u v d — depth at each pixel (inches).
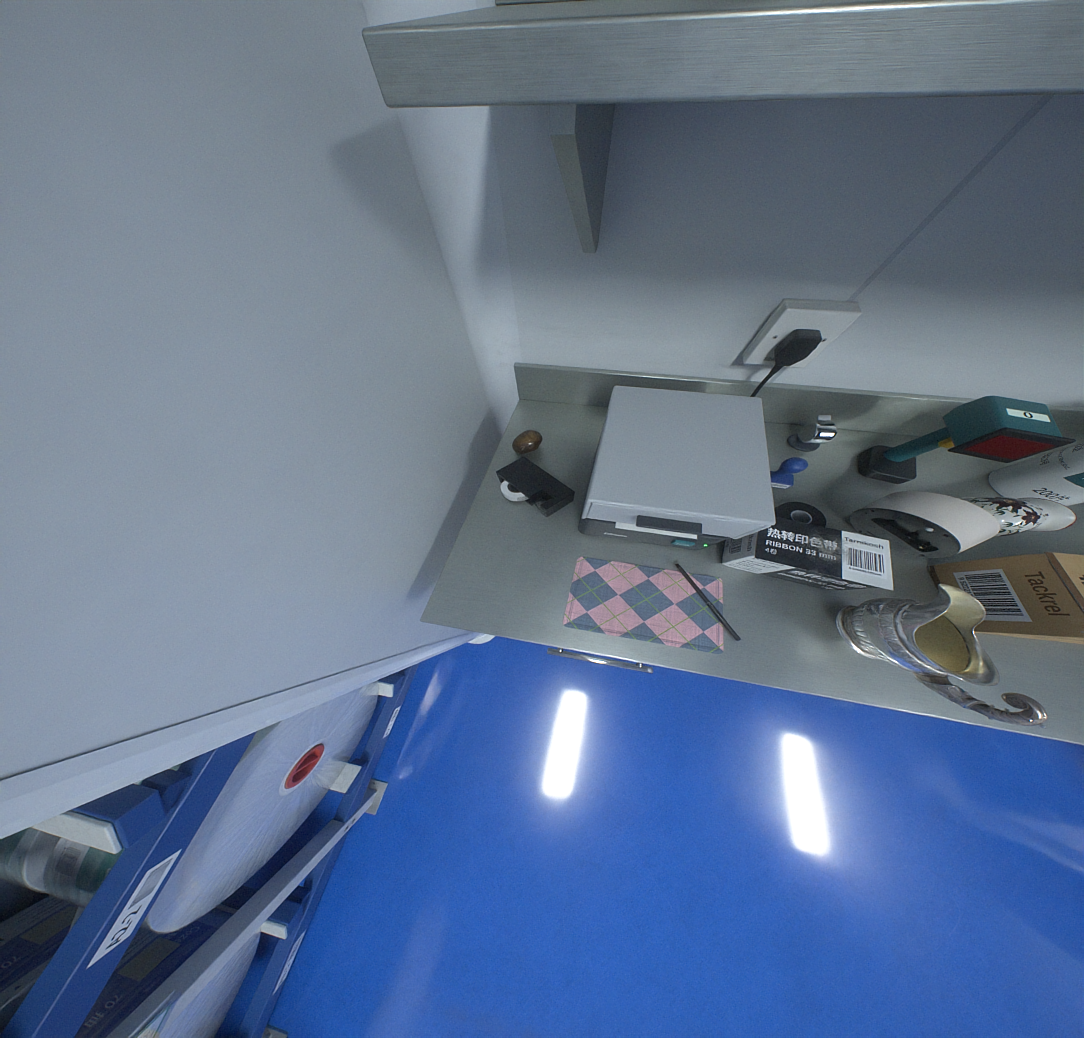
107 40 4.44
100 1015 18.09
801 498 18.32
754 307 14.74
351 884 32.86
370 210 9.25
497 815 35.20
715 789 35.69
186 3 5.04
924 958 29.18
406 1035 27.99
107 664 6.04
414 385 13.43
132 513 5.87
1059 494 16.17
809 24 4.33
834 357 16.55
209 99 5.54
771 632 14.69
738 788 35.67
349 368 9.90
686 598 15.54
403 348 12.16
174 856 15.08
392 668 18.04
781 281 13.50
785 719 38.78
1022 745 36.74
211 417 6.70
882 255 12.06
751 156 10.15
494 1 8.25
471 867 33.19
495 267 14.87
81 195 4.54
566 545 17.31
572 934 30.63
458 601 15.93
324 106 7.37
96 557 5.56
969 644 11.62
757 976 28.98
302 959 30.41
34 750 5.40
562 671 42.31
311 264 7.96
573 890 32.11
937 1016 27.56
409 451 14.27
